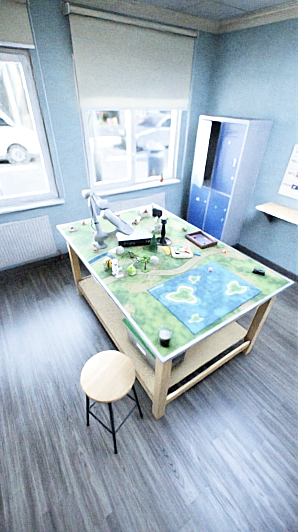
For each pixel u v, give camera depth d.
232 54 2.988
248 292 1.647
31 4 2.047
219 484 1.510
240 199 3.279
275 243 3.315
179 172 3.874
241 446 1.680
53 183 2.940
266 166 3.079
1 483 1.484
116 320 2.290
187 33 2.726
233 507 1.427
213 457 1.623
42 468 1.549
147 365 1.916
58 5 2.140
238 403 1.917
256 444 1.692
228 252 2.076
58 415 1.807
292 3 2.294
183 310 1.489
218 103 3.360
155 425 1.771
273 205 3.046
